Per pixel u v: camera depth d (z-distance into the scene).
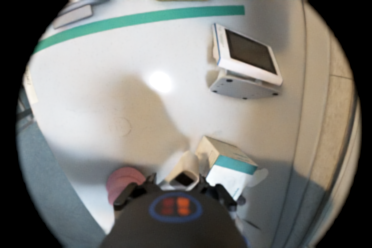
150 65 0.261
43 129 0.249
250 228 0.544
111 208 0.350
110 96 0.263
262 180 0.450
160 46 0.254
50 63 0.217
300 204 0.467
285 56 0.319
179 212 0.059
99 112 0.267
